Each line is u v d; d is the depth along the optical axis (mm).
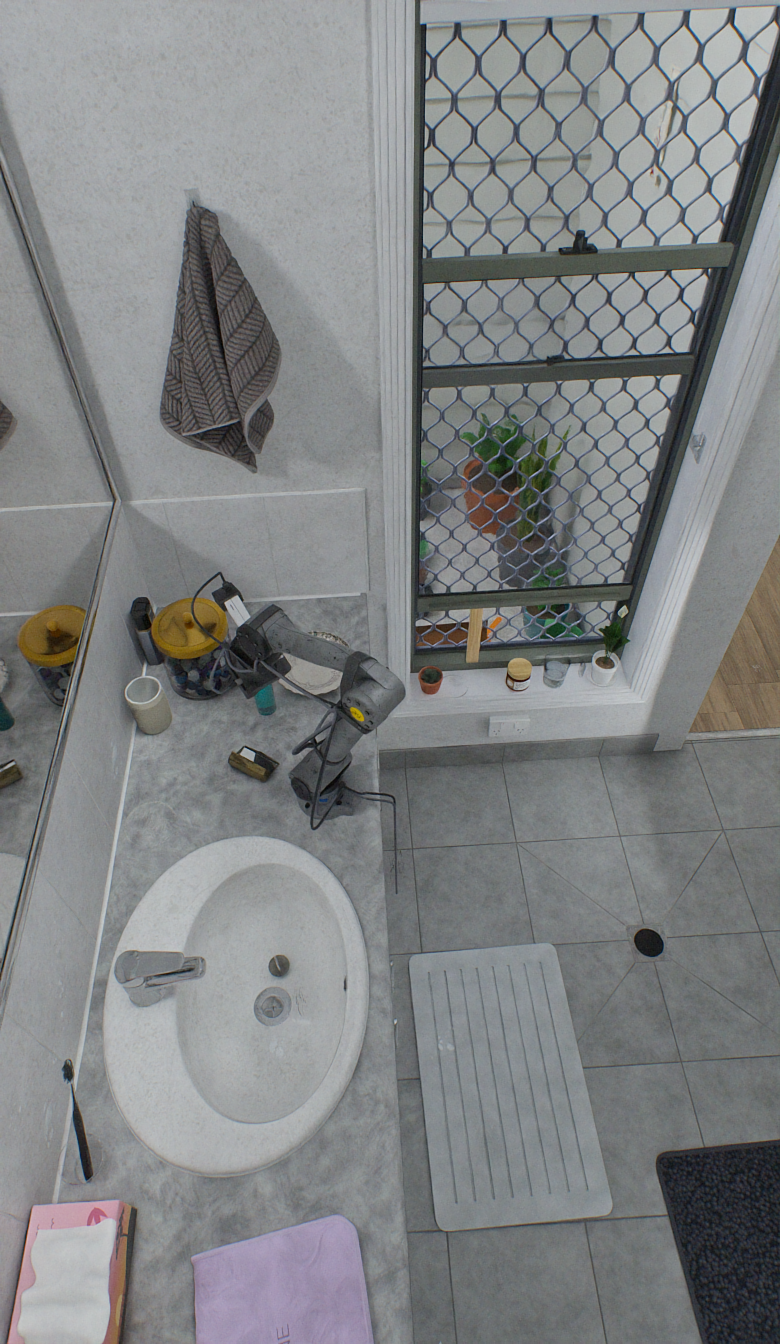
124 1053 1264
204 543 1771
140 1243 1121
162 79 1134
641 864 2283
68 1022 1248
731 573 1943
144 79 1133
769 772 2462
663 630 2066
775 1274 1689
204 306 1324
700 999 2046
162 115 1167
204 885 1439
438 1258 1723
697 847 2311
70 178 1222
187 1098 1221
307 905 1497
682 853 2301
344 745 1311
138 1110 1212
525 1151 1837
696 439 1718
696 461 1725
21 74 1121
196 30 1094
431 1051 1977
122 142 1190
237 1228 1129
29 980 1120
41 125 1168
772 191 1361
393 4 1074
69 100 1147
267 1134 1188
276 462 1631
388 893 2248
